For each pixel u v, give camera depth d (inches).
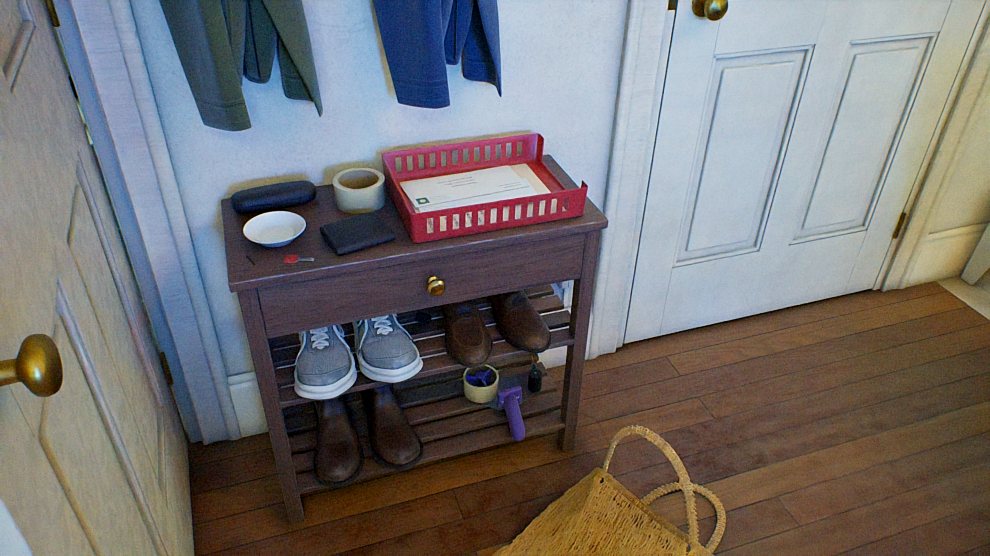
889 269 92.10
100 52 49.10
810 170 78.16
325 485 61.52
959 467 70.67
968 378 80.94
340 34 54.09
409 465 63.16
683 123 69.10
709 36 64.75
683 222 76.38
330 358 56.51
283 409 69.29
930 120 80.03
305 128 57.16
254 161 57.27
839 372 81.22
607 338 81.52
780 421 75.00
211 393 67.64
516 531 63.67
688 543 53.84
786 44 68.02
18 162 33.55
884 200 84.88
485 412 69.61
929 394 78.74
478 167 62.03
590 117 65.30
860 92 74.68
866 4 68.52
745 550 62.70
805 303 91.36
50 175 39.00
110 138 52.28
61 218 39.45
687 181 73.26
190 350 64.36
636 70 63.60
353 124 58.29
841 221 84.77
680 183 73.10
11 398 26.52
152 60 50.84
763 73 69.26
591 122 65.63
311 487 62.13
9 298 28.57
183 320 62.46
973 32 75.05
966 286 95.15
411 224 51.65
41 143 38.51
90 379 39.70
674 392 78.04
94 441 37.63
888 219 87.03
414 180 59.96
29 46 40.38
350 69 55.78
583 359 64.44
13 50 38.29
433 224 52.08
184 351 64.19
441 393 71.52
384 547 62.08
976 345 85.57
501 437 67.13
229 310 63.96
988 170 88.18
